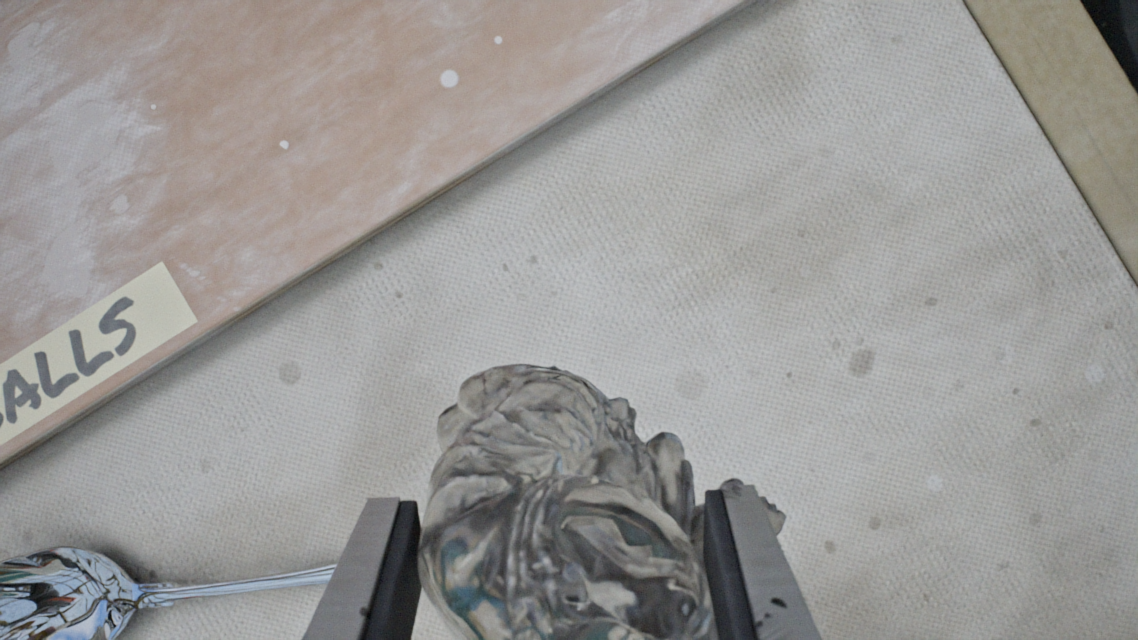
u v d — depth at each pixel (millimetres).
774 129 248
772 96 248
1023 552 246
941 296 246
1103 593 245
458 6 239
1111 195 245
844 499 248
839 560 248
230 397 256
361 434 254
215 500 257
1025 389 245
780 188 248
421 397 253
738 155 248
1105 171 245
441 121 240
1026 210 245
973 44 245
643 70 247
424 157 240
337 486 255
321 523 255
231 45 242
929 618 247
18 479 259
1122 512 245
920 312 246
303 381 255
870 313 247
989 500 246
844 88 247
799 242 248
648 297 250
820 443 248
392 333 253
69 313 246
